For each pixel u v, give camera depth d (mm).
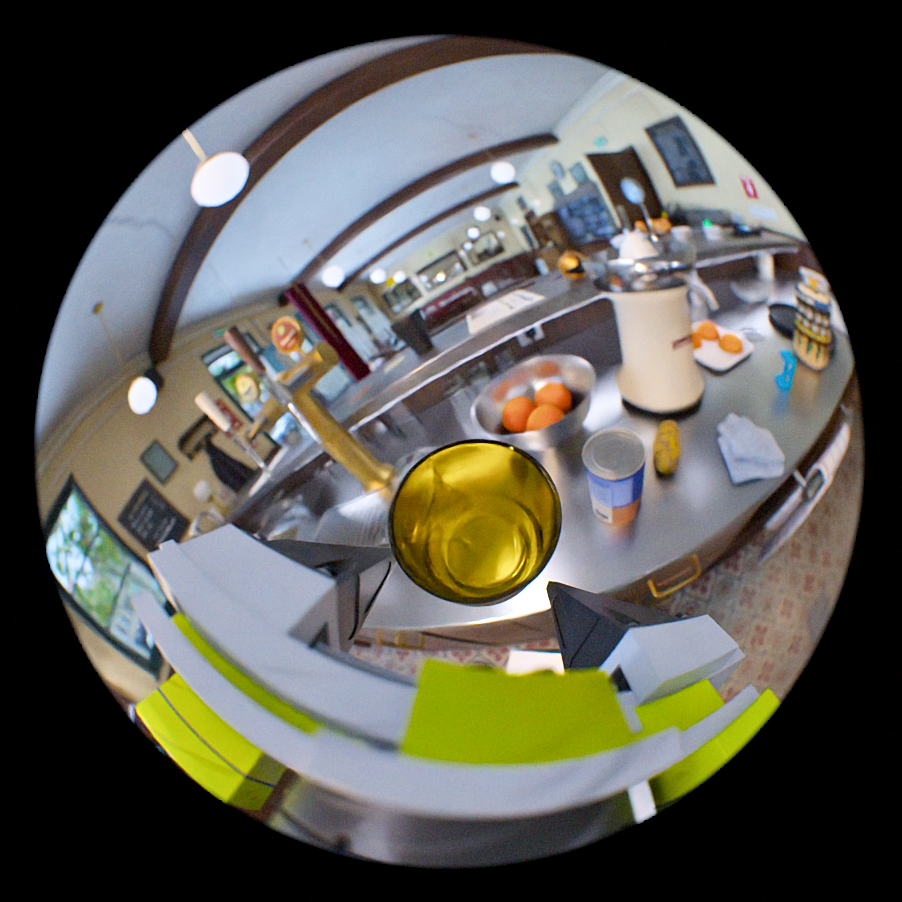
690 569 323
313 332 2552
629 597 372
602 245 2715
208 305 1504
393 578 419
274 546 57
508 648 875
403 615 348
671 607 583
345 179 1279
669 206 853
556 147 1455
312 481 1102
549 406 397
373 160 1165
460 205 3776
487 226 5805
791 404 115
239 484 1781
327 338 2446
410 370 598
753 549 419
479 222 5709
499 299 685
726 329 296
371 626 359
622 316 284
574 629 66
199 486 1245
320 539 624
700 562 310
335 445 578
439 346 622
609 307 606
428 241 6152
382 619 360
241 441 429
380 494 616
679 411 302
